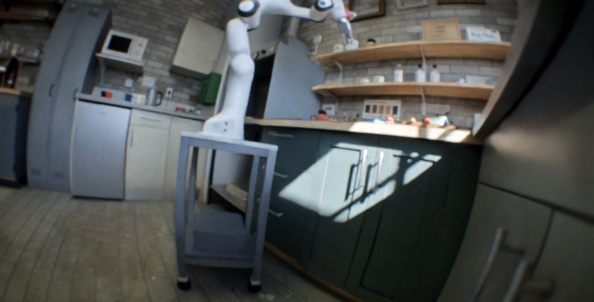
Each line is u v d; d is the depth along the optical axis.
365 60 1.458
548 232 0.063
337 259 0.852
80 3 0.644
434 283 0.532
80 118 0.905
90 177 1.015
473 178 0.511
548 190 0.079
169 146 1.616
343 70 1.641
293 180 1.088
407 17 1.236
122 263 0.631
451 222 0.545
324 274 0.878
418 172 0.666
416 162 0.676
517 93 0.158
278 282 0.926
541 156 0.102
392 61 1.335
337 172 0.916
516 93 0.159
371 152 0.803
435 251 0.563
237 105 0.847
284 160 1.153
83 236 0.616
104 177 1.122
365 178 0.809
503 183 0.225
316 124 0.969
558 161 0.067
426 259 0.580
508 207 0.179
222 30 2.216
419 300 0.551
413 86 1.067
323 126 0.939
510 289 0.059
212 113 1.933
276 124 1.174
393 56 1.274
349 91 1.469
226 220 0.931
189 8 1.893
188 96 2.180
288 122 1.105
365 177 0.810
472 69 0.914
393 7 1.318
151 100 1.644
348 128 0.846
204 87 1.910
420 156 0.661
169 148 1.618
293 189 1.082
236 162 2.165
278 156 1.192
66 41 0.681
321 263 0.909
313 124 0.981
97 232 0.734
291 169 1.107
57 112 0.775
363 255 0.762
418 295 0.560
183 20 1.888
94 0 0.916
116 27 1.280
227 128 0.828
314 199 0.978
